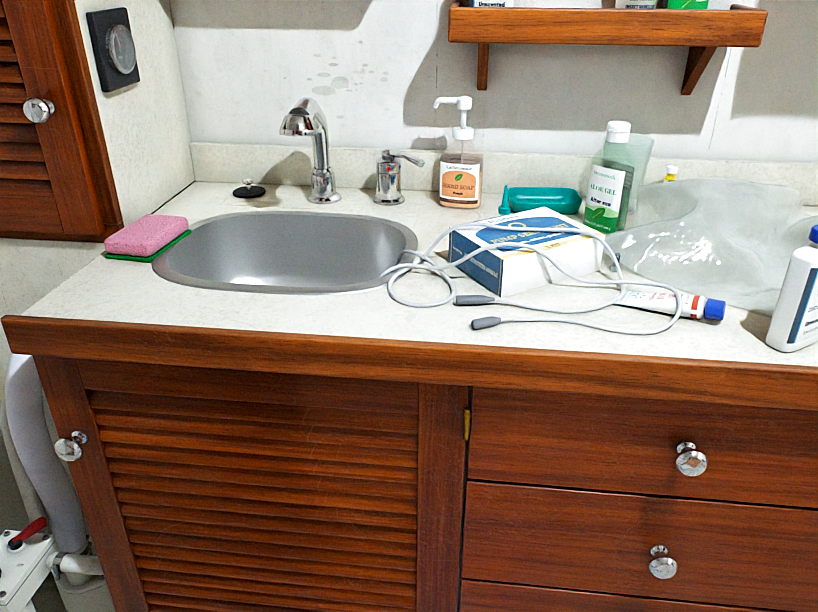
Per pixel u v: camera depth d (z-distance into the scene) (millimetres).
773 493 731
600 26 879
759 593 807
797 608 812
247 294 793
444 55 1040
